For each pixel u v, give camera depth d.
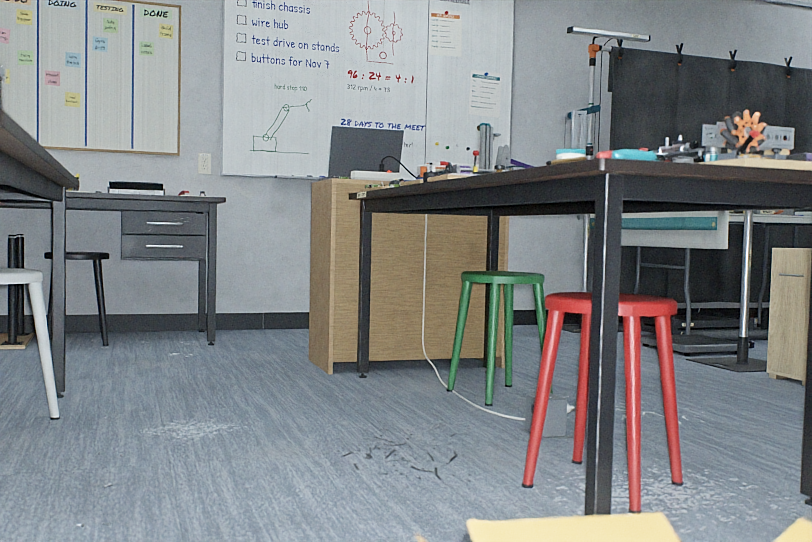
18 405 2.601
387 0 4.834
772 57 5.798
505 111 5.124
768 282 5.583
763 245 5.536
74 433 2.270
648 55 5.156
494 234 3.378
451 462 2.072
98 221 4.386
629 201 2.457
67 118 4.296
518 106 5.166
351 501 1.755
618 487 1.898
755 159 1.646
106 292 4.418
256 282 4.682
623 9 5.378
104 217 4.395
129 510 1.668
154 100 4.434
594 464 1.603
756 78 5.432
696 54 5.585
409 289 3.385
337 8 4.738
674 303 1.806
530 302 5.268
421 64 4.925
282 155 4.679
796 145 5.585
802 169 1.688
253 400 2.761
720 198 1.669
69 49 4.282
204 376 3.183
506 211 3.252
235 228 4.626
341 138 3.342
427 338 3.423
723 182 1.670
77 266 4.363
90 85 4.325
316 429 2.381
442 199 2.405
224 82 4.551
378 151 3.405
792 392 3.139
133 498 1.741
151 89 4.426
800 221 4.788
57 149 4.295
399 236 3.358
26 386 2.907
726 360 3.889
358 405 2.721
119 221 4.421
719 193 1.668
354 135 3.352
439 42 4.954
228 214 4.609
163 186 4.486
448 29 4.969
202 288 4.503
